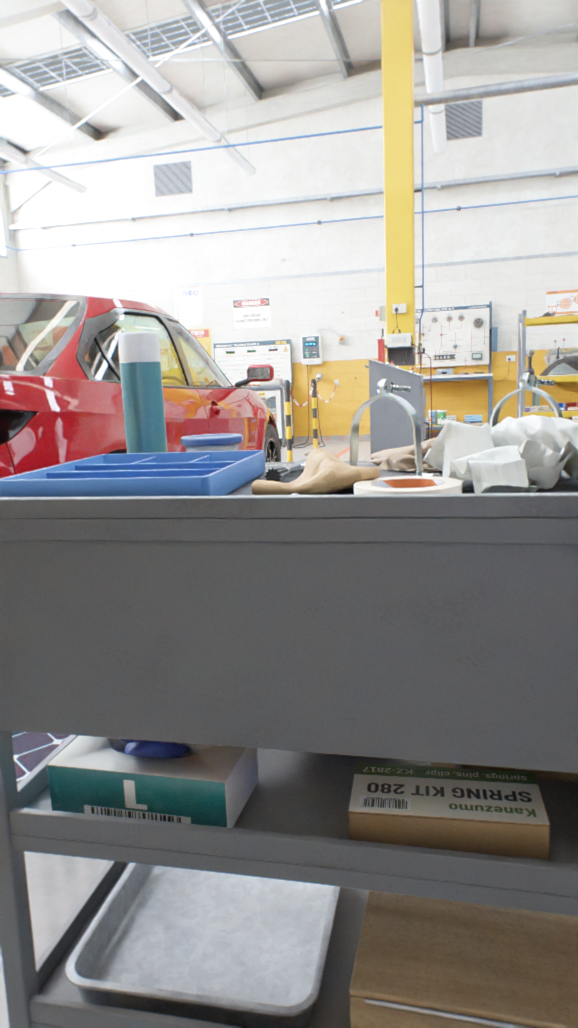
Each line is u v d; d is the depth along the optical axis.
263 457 1.088
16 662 0.877
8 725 0.896
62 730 0.880
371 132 10.308
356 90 10.179
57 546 0.836
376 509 0.739
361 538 0.748
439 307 10.516
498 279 10.275
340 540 0.754
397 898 1.052
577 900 0.770
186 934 1.098
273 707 0.812
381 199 10.433
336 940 1.077
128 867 1.181
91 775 0.934
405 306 6.580
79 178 11.368
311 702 0.800
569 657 0.729
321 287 10.837
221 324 11.275
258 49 9.286
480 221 10.195
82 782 0.939
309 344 10.904
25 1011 0.962
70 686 0.866
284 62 9.743
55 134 10.993
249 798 0.974
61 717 0.877
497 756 0.764
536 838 0.827
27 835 0.917
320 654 0.788
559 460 0.833
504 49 9.693
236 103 10.643
